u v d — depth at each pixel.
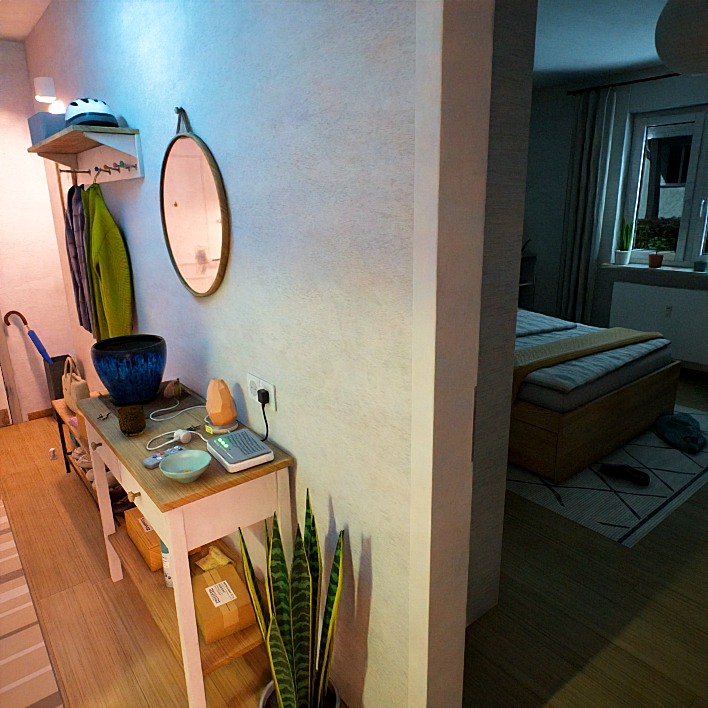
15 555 2.389
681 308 4.448
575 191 4.832
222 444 1.554
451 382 1.064
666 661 1.791
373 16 0.999
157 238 2.142
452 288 1.009
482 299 1.618
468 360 1.084
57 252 3.793
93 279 2.461
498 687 1.708
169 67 1.751
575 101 4.660
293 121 1.261
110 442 1.665
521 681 1.727
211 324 1.872
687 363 4.593
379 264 1.115
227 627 1.635
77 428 2.622
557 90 5.045
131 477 1.594
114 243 2.436
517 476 2.980
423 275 0.999
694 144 4.344
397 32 0.960
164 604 1.779
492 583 2.003
